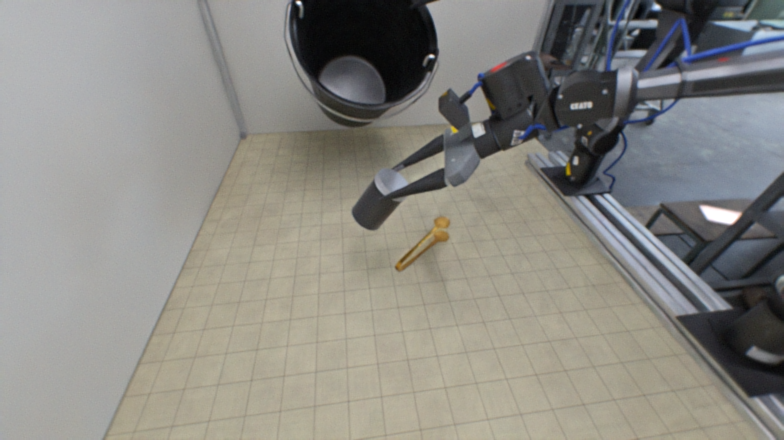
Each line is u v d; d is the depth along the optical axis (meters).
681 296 0.563
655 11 0.606
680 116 3.271
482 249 0.701
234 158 0.986
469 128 0.445
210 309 0.582
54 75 0.403
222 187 0.870
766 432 0.428
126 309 0.493
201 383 0.485
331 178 0.906
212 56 0.903
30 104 0.369
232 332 0.548
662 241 1.893
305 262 0.669
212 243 0.709
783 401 0.434
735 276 1.697
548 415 0.455
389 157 0.997
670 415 0.456
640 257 0.632
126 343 0.487
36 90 0.378
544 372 0.501
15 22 0.360
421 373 0.498
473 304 0.594
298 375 0.495
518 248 0.704
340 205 0.814
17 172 0.348
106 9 0.503
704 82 0.318
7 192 0.337
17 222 0.344
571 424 0.447
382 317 0.572
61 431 0.374
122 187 0.506
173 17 0.706
